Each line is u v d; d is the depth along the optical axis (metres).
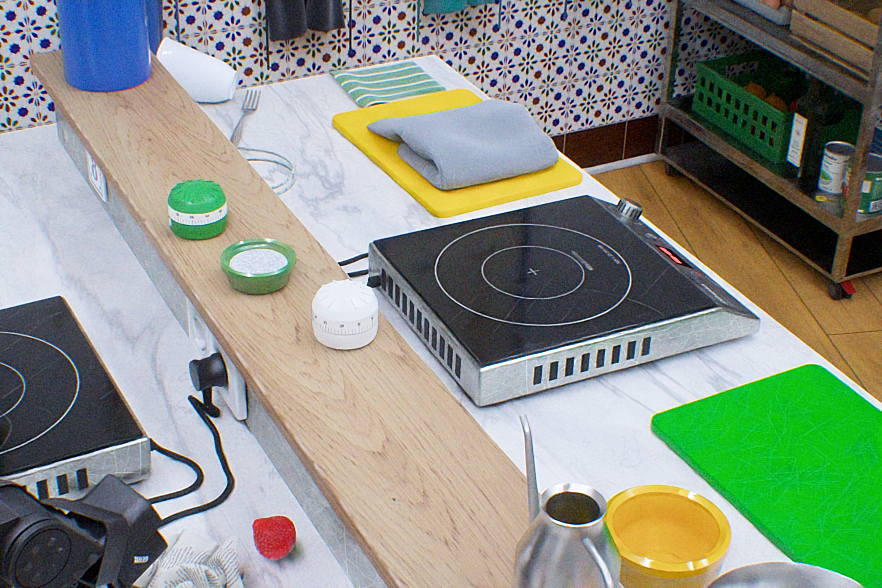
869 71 3.317
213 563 1.334
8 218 1.948
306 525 1.441
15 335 1.593
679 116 3.892
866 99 3.232
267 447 1.521
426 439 1.341
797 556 1.401
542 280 1.716
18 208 1.972
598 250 1.778
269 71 3.460
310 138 2.172
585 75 3.904
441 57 3.665
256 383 1.412
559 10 3.761
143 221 1.677
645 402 1.627
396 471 1.301
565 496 1.095
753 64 4.165
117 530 1.102
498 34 3.710
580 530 1.057
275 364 1.437
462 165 1.997
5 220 1.943
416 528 1.237
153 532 1.137
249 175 1.775
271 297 1.541
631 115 4.047
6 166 2.076
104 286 1.808
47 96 3.233
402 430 1.352
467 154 2.005
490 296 1.683
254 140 2.162
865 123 3.253
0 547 1.036
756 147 3.753
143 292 1.798
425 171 2.033
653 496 1.382
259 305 1.527
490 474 1.300
